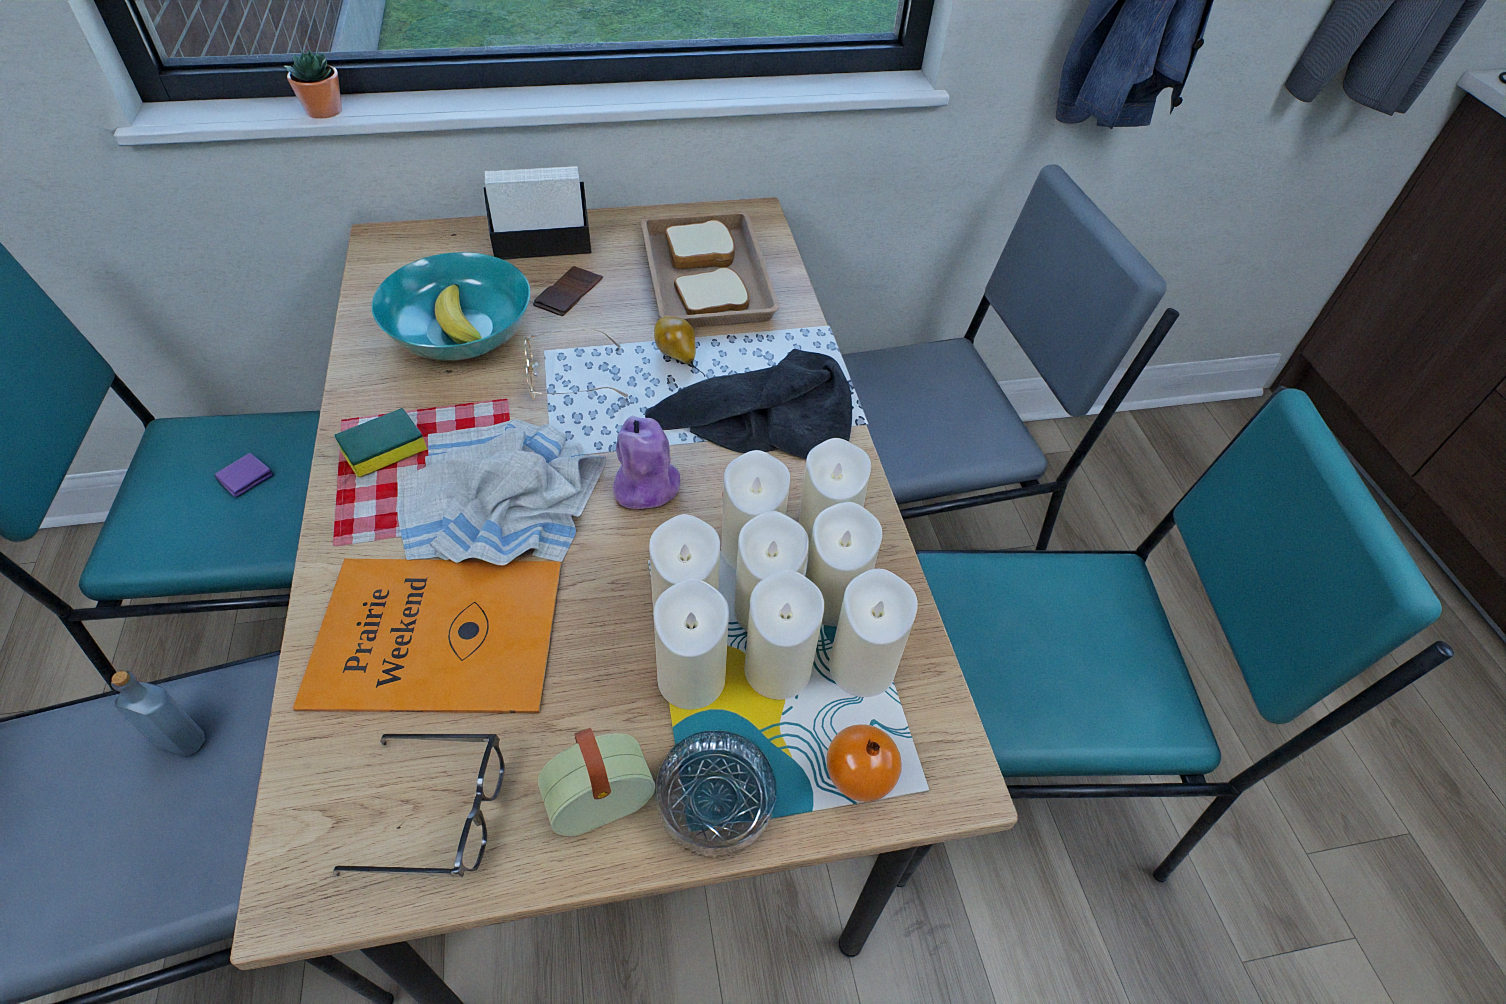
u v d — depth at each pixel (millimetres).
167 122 1478
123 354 1784
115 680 1122
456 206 1678
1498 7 1774
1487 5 1766
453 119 1529
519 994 1482
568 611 1105
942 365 1867
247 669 1341
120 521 1510
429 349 1316
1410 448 2140
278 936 853
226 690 1318
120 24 1423
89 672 1826
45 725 1270
